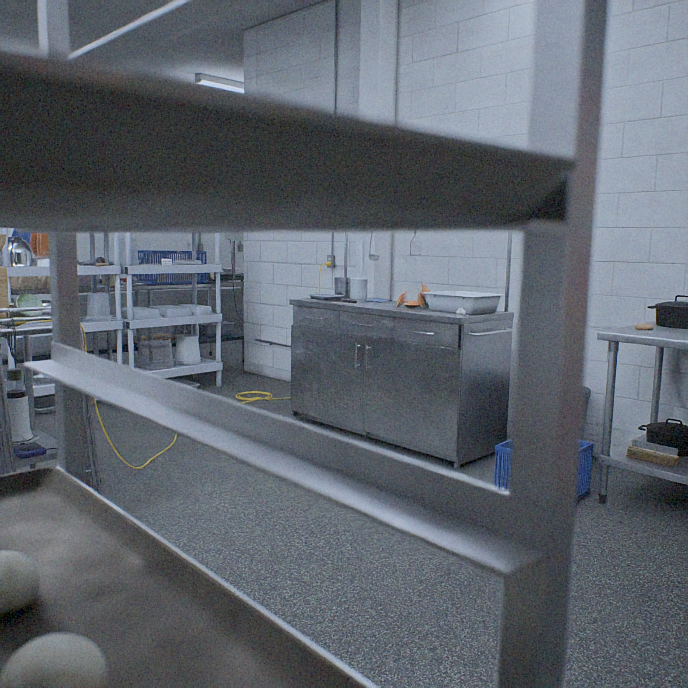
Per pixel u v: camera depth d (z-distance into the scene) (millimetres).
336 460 423
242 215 276
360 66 5031
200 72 7908
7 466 2968
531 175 259
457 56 4646
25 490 777
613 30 3874
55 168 146
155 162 159
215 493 3451
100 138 147
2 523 694
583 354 318
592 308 4107
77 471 807
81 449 807
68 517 712
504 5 4357
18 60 127
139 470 3777
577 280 306
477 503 344
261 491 3491
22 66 127
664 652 2155
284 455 452
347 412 4462
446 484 358
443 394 3874
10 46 125
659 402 3869
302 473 417
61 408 788
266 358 6485
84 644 428
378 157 203
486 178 242
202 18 484
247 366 6719
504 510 332
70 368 745
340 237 5614
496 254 4559
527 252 313
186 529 3013
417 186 222
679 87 3649
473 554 312
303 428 446
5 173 141
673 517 3246
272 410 5187
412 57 4924
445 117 4761
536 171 259
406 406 4085
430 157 217
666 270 3779
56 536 666
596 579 2623
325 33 5543
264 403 5410
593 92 297
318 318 4527
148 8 5765
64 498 752
